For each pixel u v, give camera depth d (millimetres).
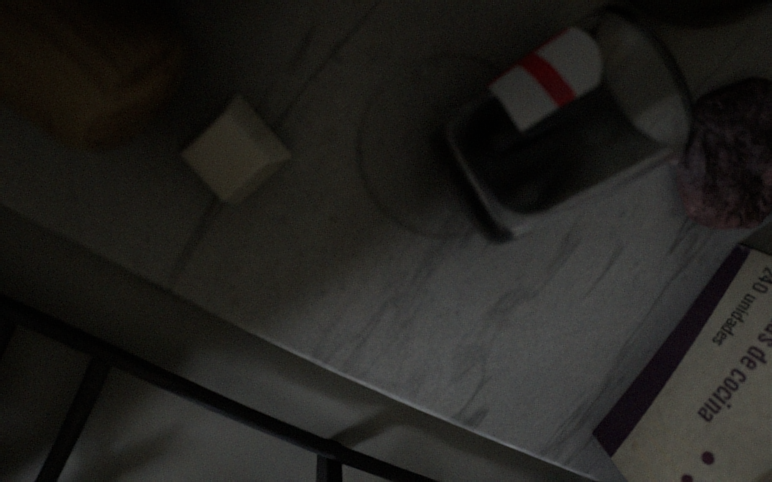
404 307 167
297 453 206
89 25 89
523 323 177
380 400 202
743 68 157
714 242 179
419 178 153
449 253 163
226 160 125
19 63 87
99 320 172
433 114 146
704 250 180
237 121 125
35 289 164
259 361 187
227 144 124
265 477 208
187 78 132
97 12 90
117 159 136
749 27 152
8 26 84
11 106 96
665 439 168
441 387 181
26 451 185
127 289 169
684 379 174
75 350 174
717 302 176
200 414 192
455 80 144
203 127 129
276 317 161
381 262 160
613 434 190
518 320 176
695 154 154
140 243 145
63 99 91
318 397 197
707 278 185
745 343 158
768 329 153
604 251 172
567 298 176
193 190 143
